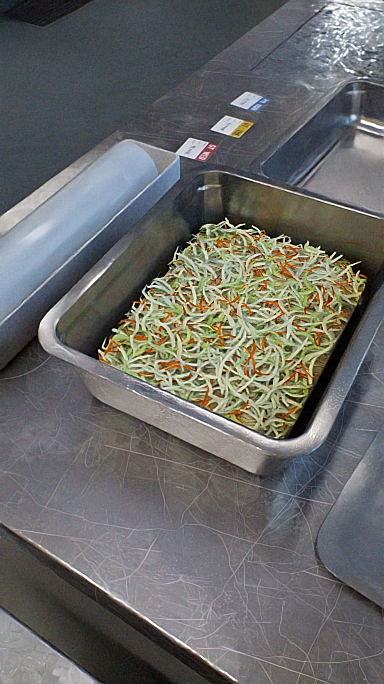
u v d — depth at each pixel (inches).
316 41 44.96
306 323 22.78
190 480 21.02
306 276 24.19
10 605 37.31
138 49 122.56
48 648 16.79
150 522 20.01
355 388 23.61
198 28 129.16
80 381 23.97
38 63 118.64
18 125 102.96
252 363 21.73
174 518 20.09
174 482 20.97
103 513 20.23
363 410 22.91
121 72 115.86
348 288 24.36
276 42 44.93
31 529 19.89
